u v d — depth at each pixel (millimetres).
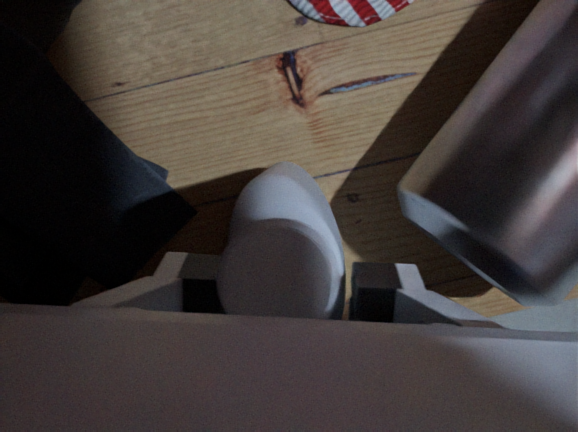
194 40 260
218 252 263
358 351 94
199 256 149
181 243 263
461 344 97
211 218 262
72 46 263
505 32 253
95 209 253
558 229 191
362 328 101
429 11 254
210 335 97
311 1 253
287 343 95
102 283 258
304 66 258
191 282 138
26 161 240
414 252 258
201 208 262
